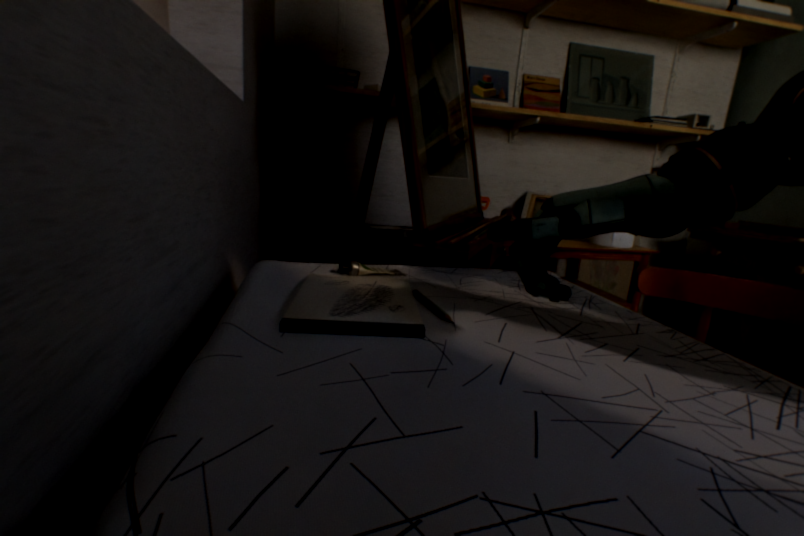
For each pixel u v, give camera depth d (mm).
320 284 578
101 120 323
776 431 319
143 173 405
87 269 308
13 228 230
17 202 233
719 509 234
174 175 496
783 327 808
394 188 1861
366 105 1755
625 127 1798
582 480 249
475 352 420
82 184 298
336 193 1816
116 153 349
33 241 247
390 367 373
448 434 283
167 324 484
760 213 2005
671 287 899
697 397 363
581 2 1640
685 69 2006
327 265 738
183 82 521
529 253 369
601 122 1719
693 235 1946
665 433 305
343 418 292
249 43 1025
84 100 298
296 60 1663
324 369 360
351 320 451
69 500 292
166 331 481
